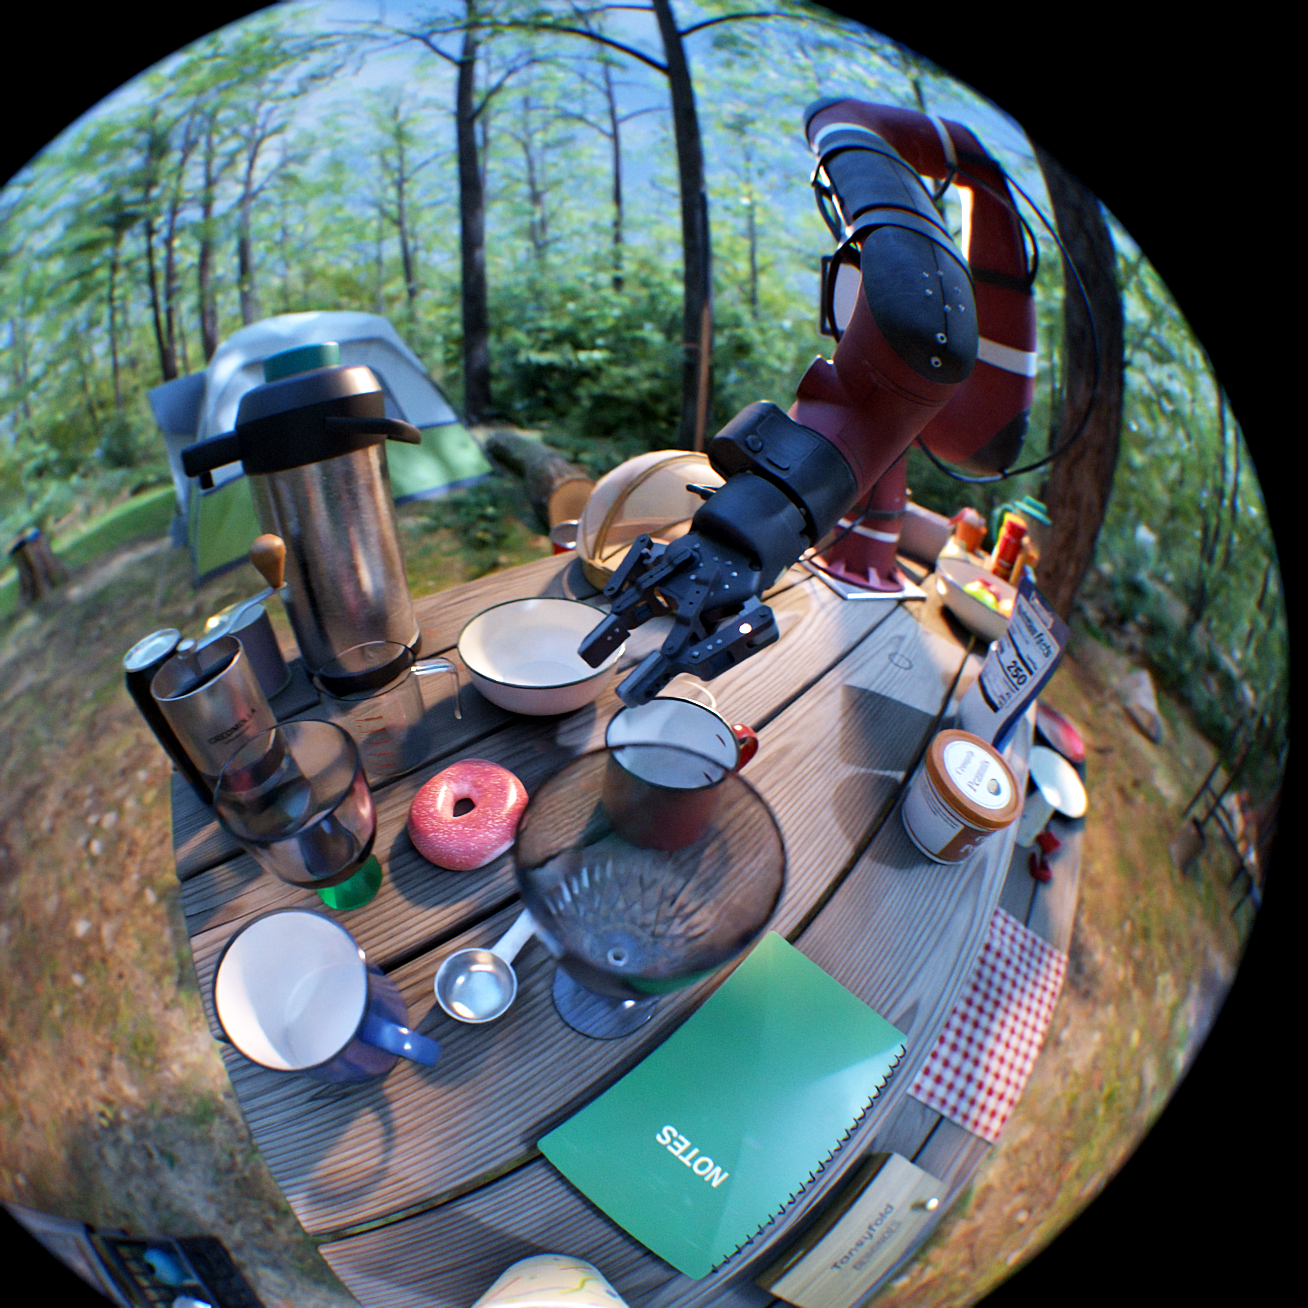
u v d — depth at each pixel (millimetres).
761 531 258
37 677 1926
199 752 242
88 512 8576
